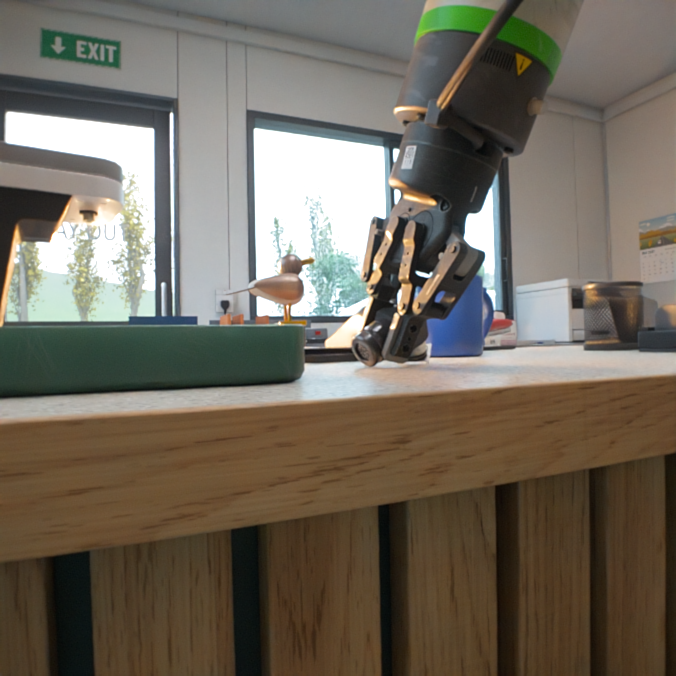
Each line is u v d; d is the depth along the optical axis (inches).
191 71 93.60
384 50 107.69
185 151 92.92
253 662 8.49
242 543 8.47
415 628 8.86
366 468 6.90
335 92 105.19
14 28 82.11
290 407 6.49
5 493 5.23
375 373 12.26
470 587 9.34
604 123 136.16
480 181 13.38
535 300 113.70
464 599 9.28
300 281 29.11
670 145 118.87
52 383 8.04
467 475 7.55
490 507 9.56
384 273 15.71
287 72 101.10
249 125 97.47
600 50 108.07
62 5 84.01
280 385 9.31
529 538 9.92
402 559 9.04
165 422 5.89
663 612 11.52
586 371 11.13
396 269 15.76
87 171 20.72
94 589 6.87
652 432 9.23
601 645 10.97
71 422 5.50
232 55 96.73
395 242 15.16
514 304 122.77
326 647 8.19
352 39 103.44
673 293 119.25
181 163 92.59
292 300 29.45
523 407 8.01
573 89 125.65
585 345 28.30
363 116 107.65
